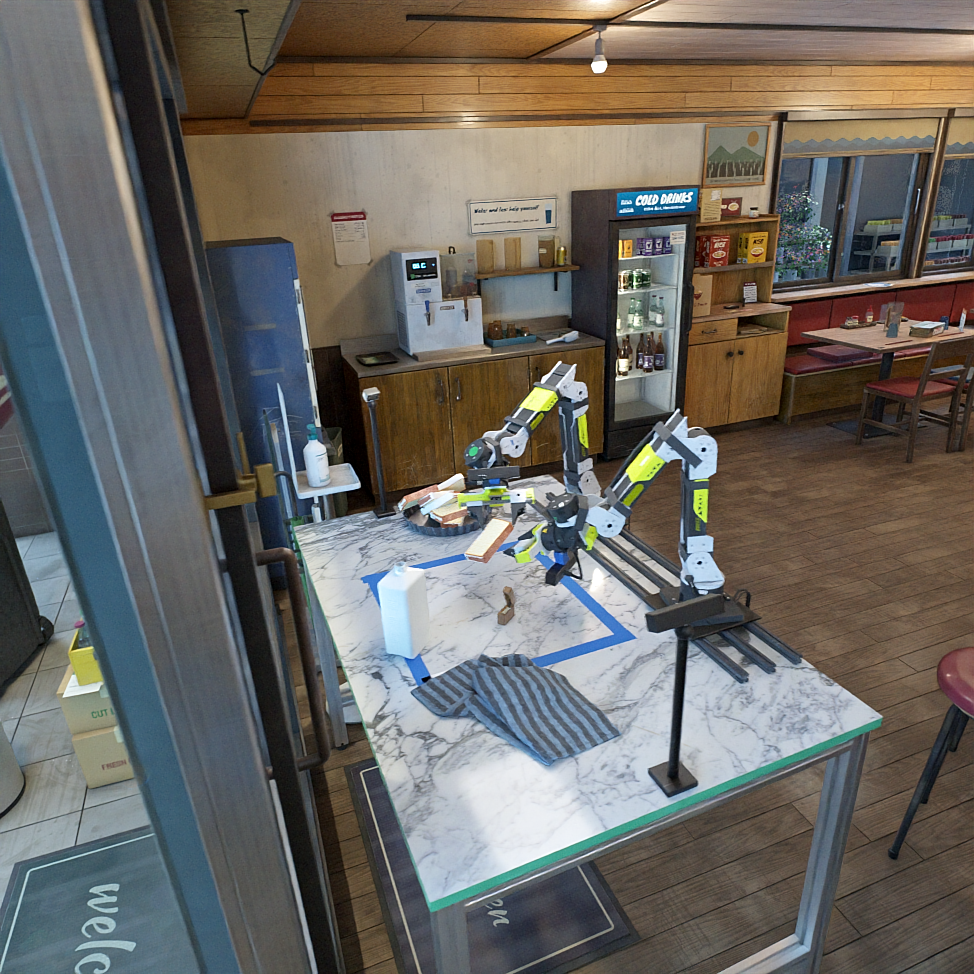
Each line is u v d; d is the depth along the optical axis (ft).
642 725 4.243
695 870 6.430
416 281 13.536
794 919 5.967
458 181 14.227
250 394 10.131
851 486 14.064
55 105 1.719
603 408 15.216
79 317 1.903
